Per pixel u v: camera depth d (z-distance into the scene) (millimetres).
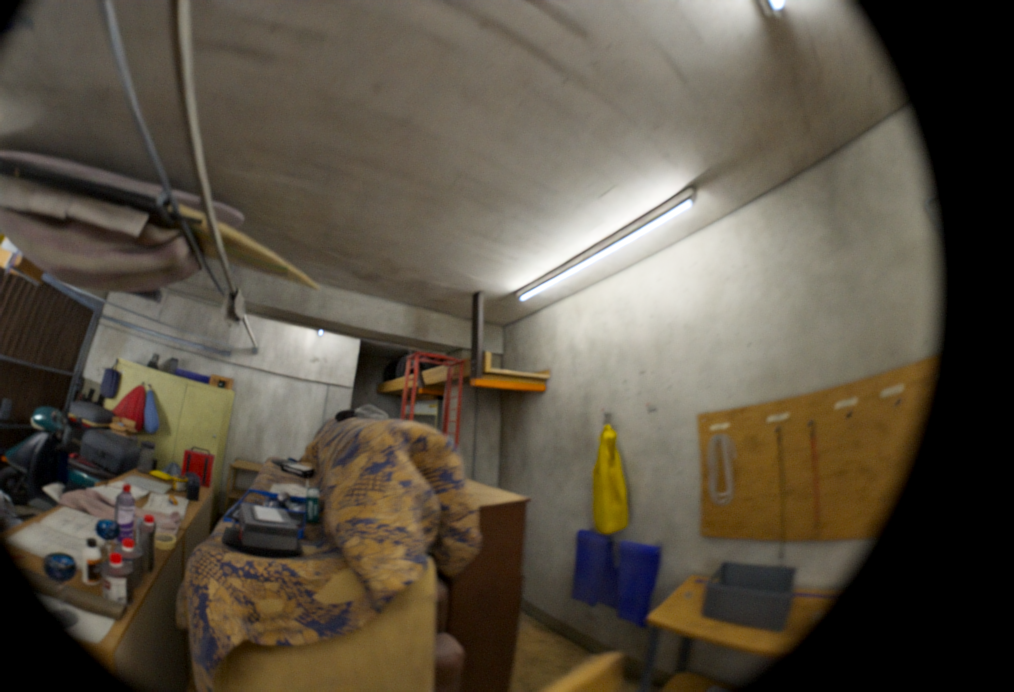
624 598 1011
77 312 2133
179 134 1051
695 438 1189
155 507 888
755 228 1113
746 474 857
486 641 842
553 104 949
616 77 798
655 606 902
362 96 978
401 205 1567
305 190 1472
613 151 1095
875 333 475
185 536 850
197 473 1451
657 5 536
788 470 679
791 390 798
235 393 3244
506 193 1424
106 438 1464
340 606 582
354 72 885
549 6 630
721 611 480
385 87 944
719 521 870
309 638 454
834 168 676
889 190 418
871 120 427
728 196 1157
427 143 1181
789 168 866
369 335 2805
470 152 1211
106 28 325
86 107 761
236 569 509
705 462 1078
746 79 622
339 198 1530
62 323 1879
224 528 697
